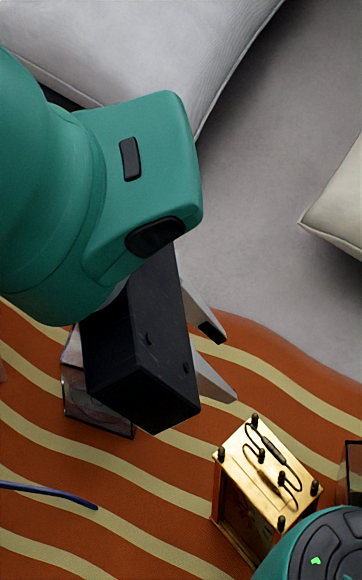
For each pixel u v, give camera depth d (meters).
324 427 1.080
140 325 0.607
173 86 1.206
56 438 1.067
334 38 1.403
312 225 1.144
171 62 1.215
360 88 1.353
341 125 1.316
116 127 0.571
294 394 1.101
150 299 0.632
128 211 0.550
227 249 1.206
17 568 0.990
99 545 1.005
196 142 1.294
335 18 1.425
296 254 1.204
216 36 1.252
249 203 1.244
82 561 0.996
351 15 1.430
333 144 1.298
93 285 0.567
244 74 1.361
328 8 1.436
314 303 1.167
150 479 1.045
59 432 1.071
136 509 1.027
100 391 0.601
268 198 1.248
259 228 1.224
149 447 1.064
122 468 1.051
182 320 0.669
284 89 1.348
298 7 1.436
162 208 0.547
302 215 1.148
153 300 0.636
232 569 0.995
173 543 1.008
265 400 1.097
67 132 0.543
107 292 0.577
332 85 1.354
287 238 1.216
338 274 1.190
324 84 1.355
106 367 0.600
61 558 0.997
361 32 1.412
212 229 1.221
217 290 1.175
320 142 1.299
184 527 1.018
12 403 1.088
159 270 0.660
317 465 1.056
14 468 1.048
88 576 0.988
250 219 1.231
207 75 1.231
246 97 1.338
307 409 1.091
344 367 1.123
